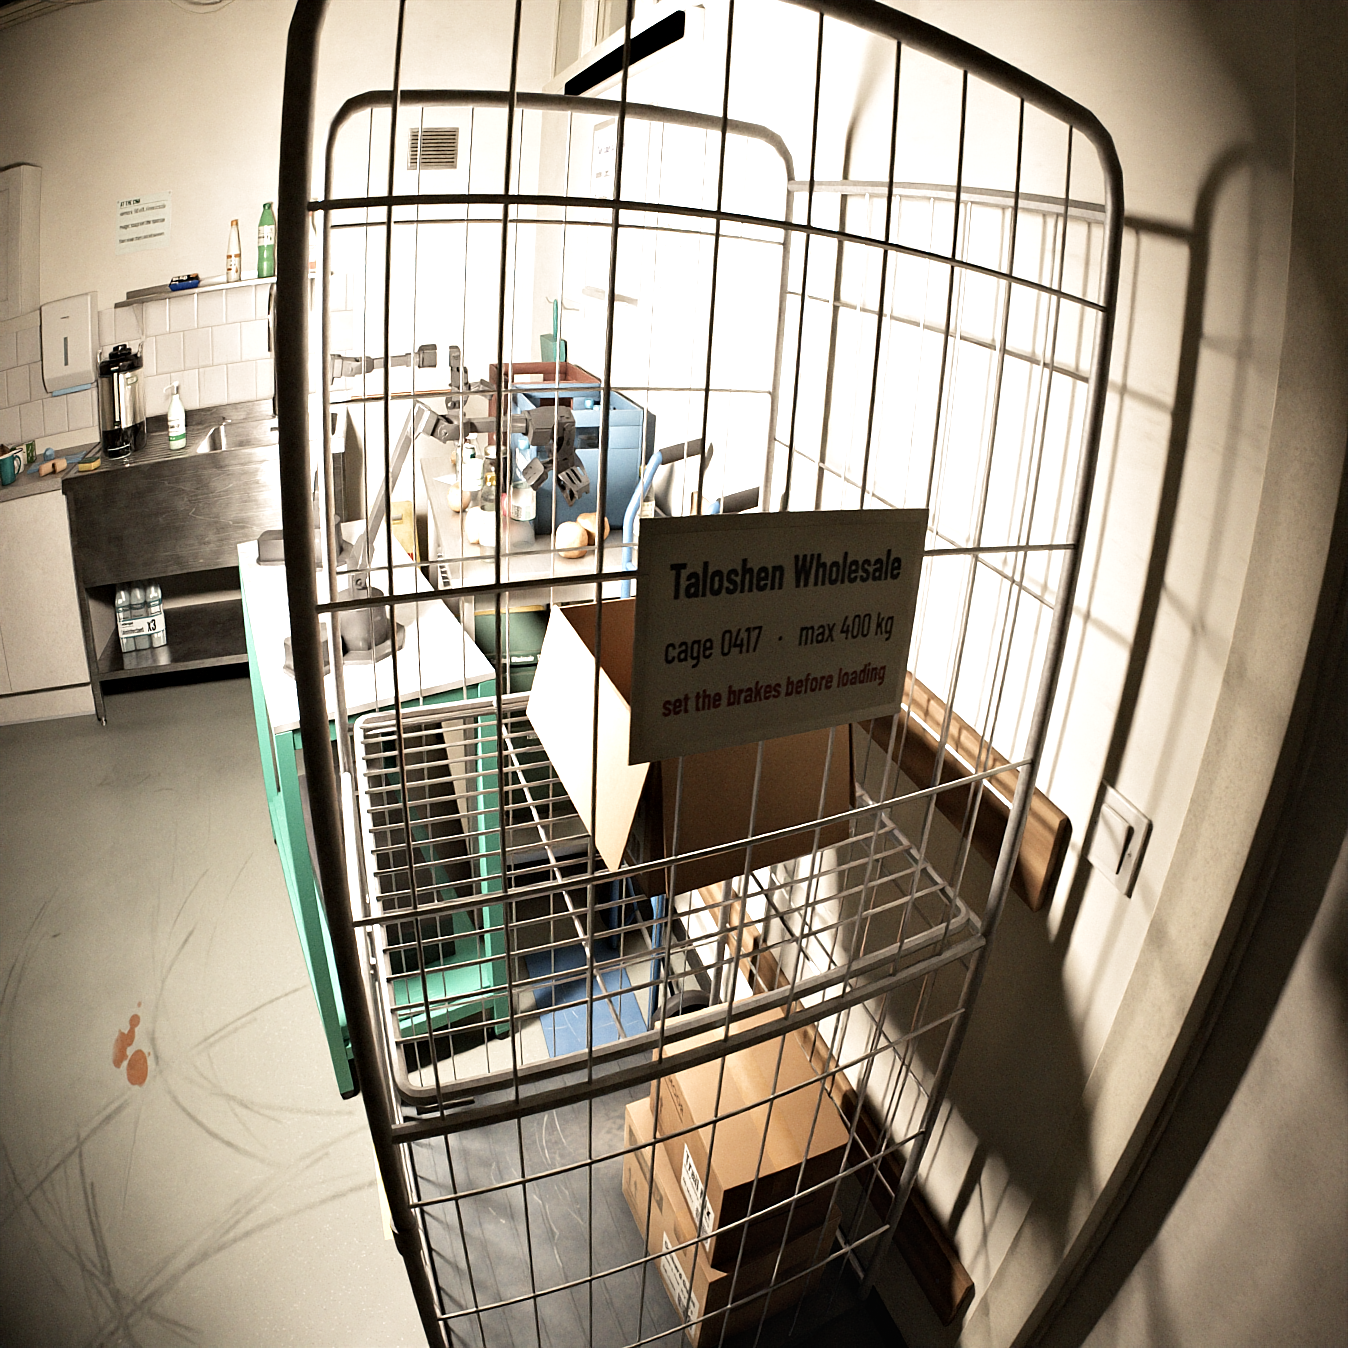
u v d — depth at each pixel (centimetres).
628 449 215.3
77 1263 110.4
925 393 114.2
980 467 104.6
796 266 144.8
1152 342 74.1
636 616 59.3
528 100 102.3
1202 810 71.5
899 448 121.6
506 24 307.9
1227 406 65.6
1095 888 88.5
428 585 194.2
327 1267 133.2
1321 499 54.8
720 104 166.9
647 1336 118.0
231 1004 184.9
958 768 110.9
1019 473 97.5
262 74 271.8
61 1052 153.1
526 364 276.1
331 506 110.7
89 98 236.0
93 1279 109.4
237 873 227.1
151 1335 105.8
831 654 68.2
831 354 137.0
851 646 68.9
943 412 110.8
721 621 62.5
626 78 46.2
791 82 138.0
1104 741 86.7
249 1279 125.1
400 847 97.2
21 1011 157.6
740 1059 121.7
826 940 152.8
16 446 259.0
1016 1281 97.5
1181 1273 76.9
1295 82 47.6
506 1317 117.7
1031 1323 96.8
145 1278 115.5
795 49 135.0
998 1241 103.8
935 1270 115.8
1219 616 69.5
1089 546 87.1
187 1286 118.3
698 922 216.0
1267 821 65.4
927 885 122.1
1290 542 59.0
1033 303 91.0
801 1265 118.7
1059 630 81.4
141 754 269.3
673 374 205.8
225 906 214.2
